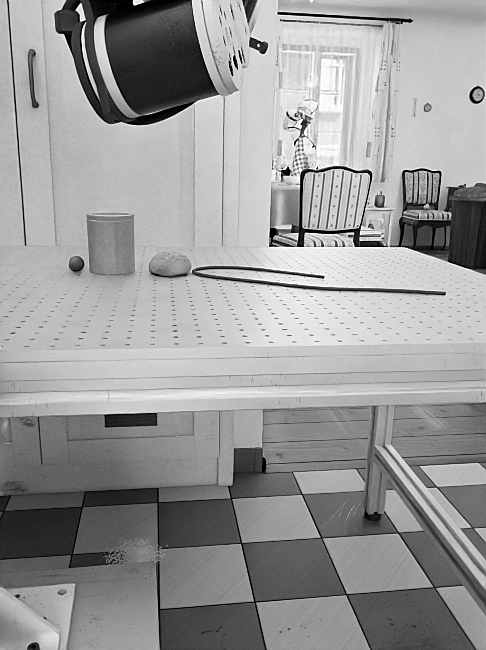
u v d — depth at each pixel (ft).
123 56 1.048
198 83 1.070
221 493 5.483
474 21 20.467
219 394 2.125
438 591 4.274
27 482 5.355
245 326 2.276
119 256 3.234
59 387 2.016
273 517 5.127
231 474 5.582
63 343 2.013
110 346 1.992
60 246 4.306
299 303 2.679
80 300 2.643
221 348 2.015
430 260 4.031
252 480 5.724
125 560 4.531
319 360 2.076
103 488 5.473
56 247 4.252
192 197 4.808
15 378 1.954
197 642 3.769
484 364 2.164
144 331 2.178
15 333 2.117
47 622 1.715
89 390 2.033
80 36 1.071
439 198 22.062
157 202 4.766
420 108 21.084
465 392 2.222
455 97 21.148
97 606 1.921
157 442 5.318
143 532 4.879
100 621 1.859
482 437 6.752
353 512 5.225
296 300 2.745
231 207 4.920
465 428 6.978
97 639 1.788
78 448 5.231
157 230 4.825
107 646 1.763
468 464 6.126
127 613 1.894
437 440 6.653
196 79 1.062
